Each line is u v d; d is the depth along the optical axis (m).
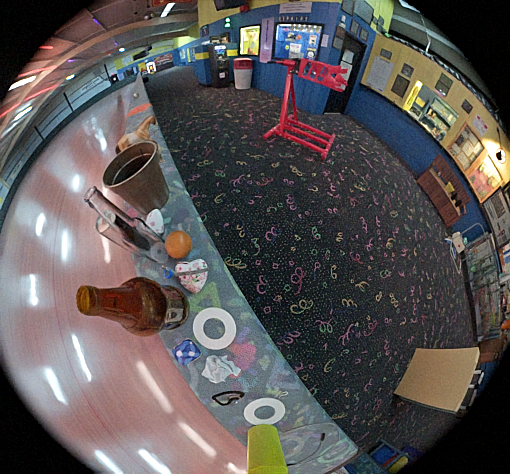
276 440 0.131
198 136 2.022
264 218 1.441
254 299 1.150
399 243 1.368
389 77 1.254
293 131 1.983
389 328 0.986
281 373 0.250
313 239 1.365
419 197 1.768
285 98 1.513
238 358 0.265
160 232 0.345
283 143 1.960
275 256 1.295
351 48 1.120
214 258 0.357
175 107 2.693
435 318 0.917
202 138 1.993
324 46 1.157
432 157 1.526
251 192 1.562
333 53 1.224
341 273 1.235
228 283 0.335
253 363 0.261
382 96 1.712
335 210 1.508
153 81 5.734
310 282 1.207
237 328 0.293
